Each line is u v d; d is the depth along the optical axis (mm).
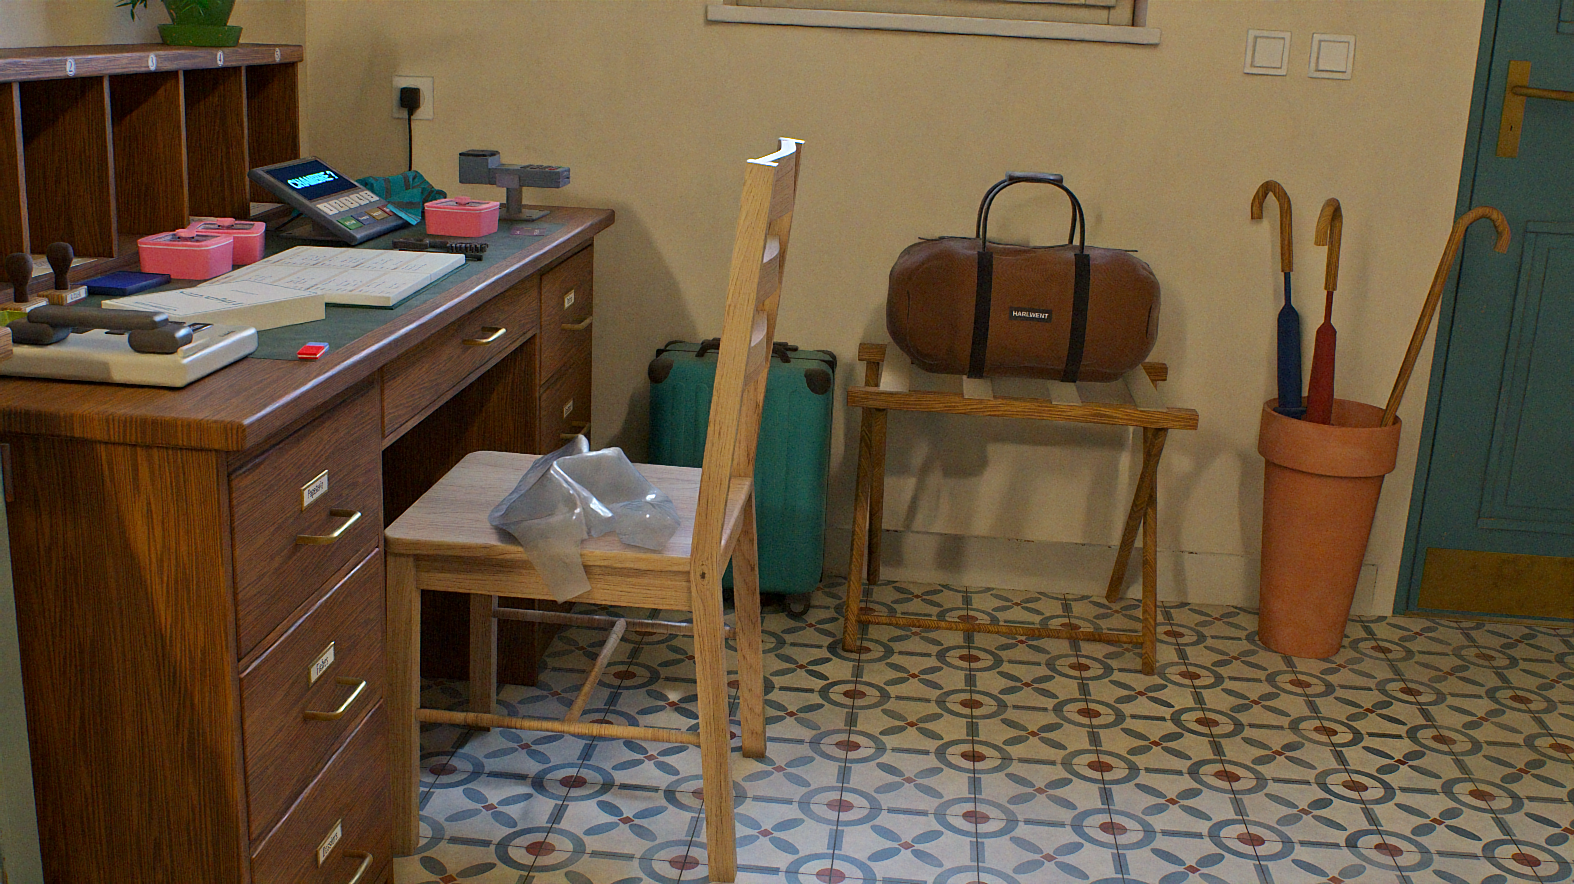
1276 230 2990
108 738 1450
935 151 3013
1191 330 3056
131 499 1383
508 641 2634
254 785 1487
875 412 2713
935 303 2726
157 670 1425
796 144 2183
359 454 1717
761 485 2928
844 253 3081
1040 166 3001
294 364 1551
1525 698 2790
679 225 3098
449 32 3040
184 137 2198
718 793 2046
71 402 1370
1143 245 3022
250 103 2582
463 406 2532
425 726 2485
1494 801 2397
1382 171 2942
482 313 2163
